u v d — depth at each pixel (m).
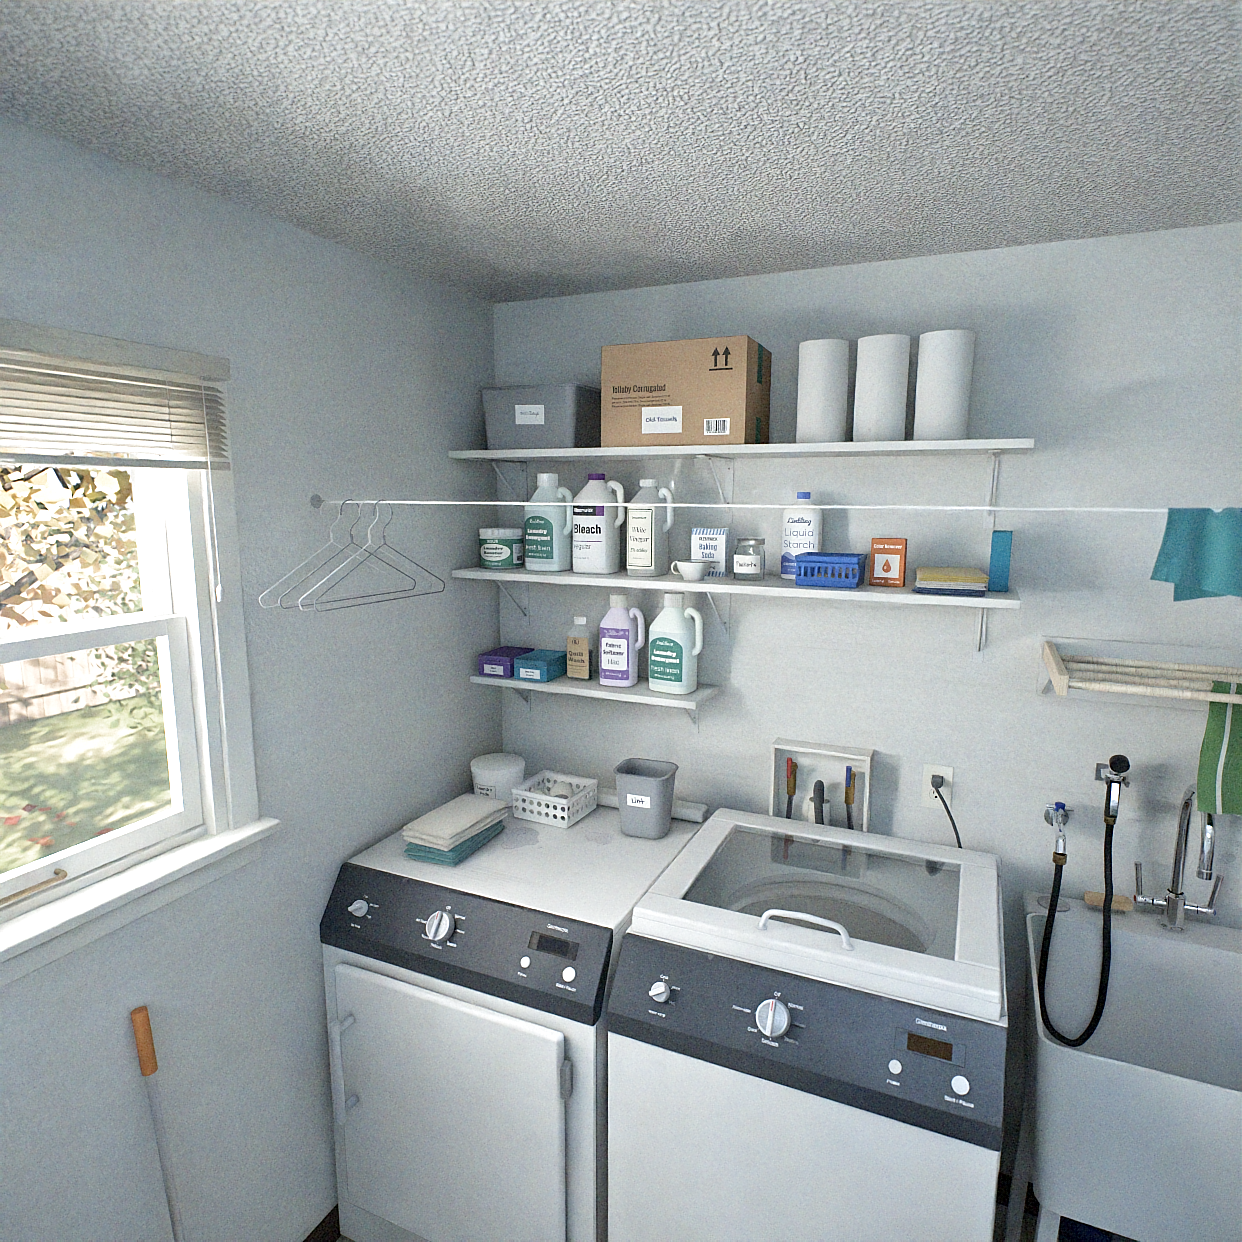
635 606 2.246
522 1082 1.588
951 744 1.948
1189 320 1.634
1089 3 0.879
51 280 1.221
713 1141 1.458
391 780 2.030
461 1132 1.678
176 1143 1.529
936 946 1.524
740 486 2.071
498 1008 1.625
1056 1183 1.411
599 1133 1.592
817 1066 1.353
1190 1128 1.298
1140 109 1.120
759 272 1.954
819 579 1.816
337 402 1.773
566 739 2.405
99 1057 1.377
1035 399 1.768
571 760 2.409
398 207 1.518
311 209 1.530
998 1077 1.263
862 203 1.487
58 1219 1.332
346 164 1.319
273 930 1.711
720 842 1.857
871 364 1.723
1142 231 1.639
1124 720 1.787
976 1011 1.316
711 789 2.231
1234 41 0.952
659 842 1.973
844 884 1.868
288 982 1.760
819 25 0.923
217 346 1.490
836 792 2.076
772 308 1.973
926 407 1.696
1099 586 1.769
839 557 1.786
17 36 0.951
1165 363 1.661
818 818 2.017
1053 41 0.953
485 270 1.946
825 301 1.919
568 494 2.111
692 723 2.220
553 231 1.653
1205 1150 1.296
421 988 1.689
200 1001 1.556
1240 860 1.735
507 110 1.131
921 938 1.709
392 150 1.265
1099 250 1.680
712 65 1.010
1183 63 1.001
